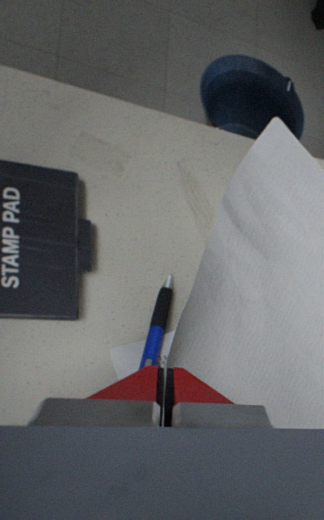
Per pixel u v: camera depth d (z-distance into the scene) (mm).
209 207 332
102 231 296
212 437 78
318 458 80
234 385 188
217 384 176
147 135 317
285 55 1482
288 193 262
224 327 176
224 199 195
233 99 1264
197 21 1351
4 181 262
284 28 1493
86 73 1185
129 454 68
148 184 313
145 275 305
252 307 204
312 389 241
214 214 333
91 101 303
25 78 286
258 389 206
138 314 300
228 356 181
